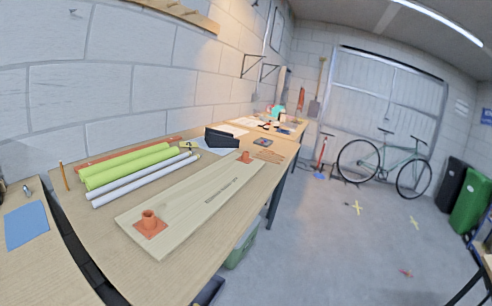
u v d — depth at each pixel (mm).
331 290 857
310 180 2378
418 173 2299
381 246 1218
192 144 868
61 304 104
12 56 180
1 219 130
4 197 184
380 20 1690
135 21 567
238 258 990
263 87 2133
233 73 1423
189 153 743
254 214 475
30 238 166
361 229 1463
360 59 2422
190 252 320
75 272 177
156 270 258
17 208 196
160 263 276
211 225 409
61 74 377
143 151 630
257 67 1812
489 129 1040
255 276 964
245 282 912
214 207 458
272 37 1938
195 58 983
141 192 463
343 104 2720
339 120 2805
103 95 563
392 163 2516
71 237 486
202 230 387
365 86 2488
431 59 1783
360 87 2533
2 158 209
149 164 588
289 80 2841
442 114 1869
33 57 257
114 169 469
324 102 2786
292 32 2684
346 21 2162
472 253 693
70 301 121
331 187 2255
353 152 2803
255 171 698
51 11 246
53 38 300
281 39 2269
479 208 891
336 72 2650
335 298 793
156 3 593
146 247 290
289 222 1524
